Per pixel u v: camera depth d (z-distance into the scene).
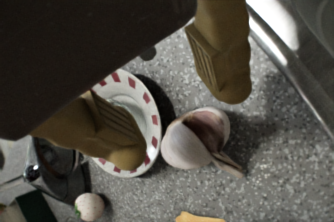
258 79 0.195
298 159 0.186
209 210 0.235
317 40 0.165
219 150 0.192
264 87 0.194
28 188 0.429
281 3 0.173
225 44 0.097
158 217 0.270
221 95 0.123
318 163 0.178
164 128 0.248
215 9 0.081
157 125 0.228
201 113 0.191
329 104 0.166
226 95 0.121
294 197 0.191
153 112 0.230
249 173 0.210
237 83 0.118
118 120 0.120
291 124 0.186
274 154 0.197
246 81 0.120
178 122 0.188
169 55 0.233
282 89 0.186
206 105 0.222
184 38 0.223
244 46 0.106
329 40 0.296
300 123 0.182
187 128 0.177
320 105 0.169
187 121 0.193
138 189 0.278
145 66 0.248
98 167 0.307
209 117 0.187
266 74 0.191
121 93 0.260
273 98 0.191
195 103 0.227
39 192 0.398
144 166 0.243
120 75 0.242
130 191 0.285
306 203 0.186
